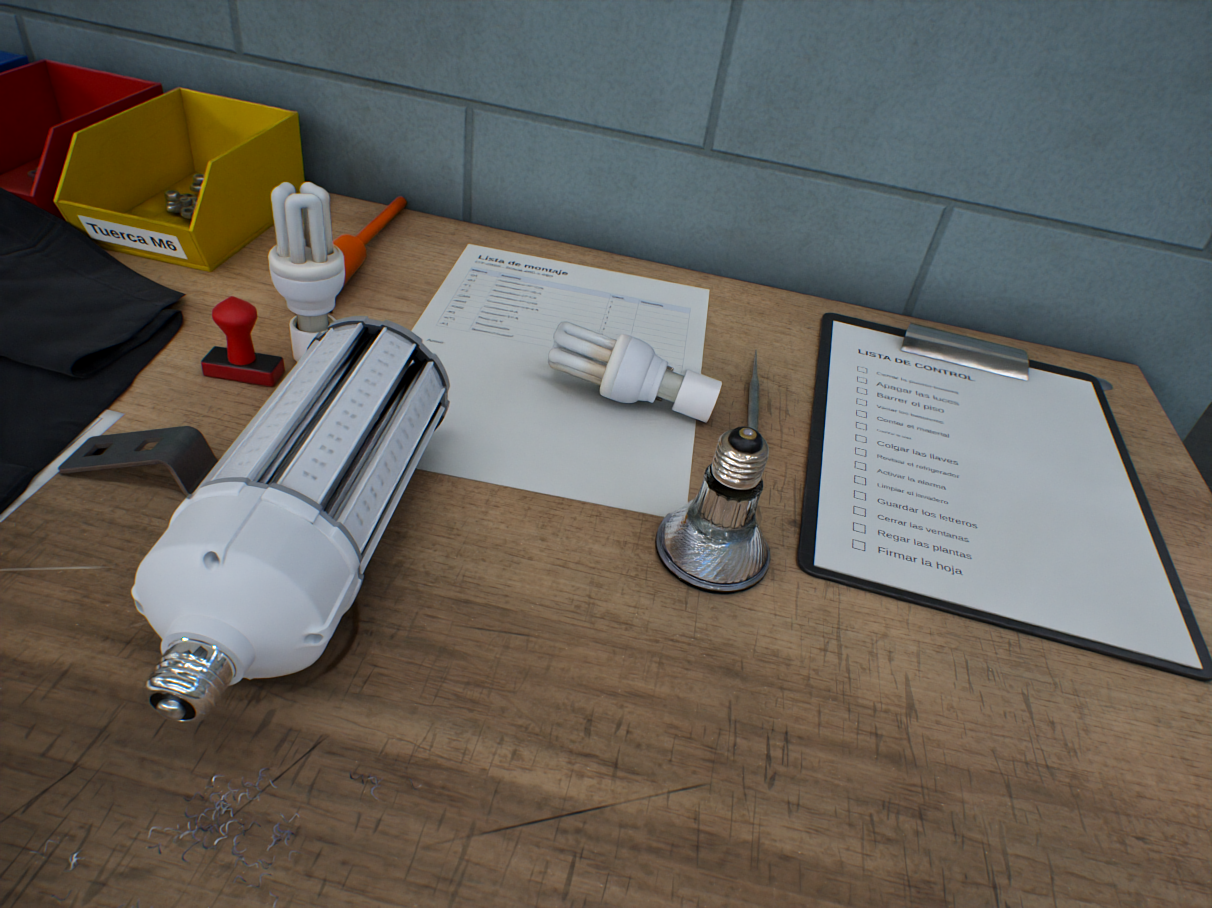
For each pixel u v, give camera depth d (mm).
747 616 439
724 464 420
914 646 439
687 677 404
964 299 721
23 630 373
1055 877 351
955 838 358
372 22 672
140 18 704
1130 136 623
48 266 596
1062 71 606
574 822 340
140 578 332
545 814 341
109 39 720
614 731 375
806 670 417
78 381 506
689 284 723
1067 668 442
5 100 681
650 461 527
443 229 738
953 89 626
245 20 689
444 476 490
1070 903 343
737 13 621
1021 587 479
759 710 395
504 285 675
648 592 442
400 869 317
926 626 451
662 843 339
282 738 351
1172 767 403
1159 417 659
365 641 394
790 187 691
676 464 528
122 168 658
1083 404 649
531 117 695
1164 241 663
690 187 706
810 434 570
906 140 653
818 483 529
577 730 373
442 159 730
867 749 387
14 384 496
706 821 349
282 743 349
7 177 691
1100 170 641
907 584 468
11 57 713
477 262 699
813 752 381
